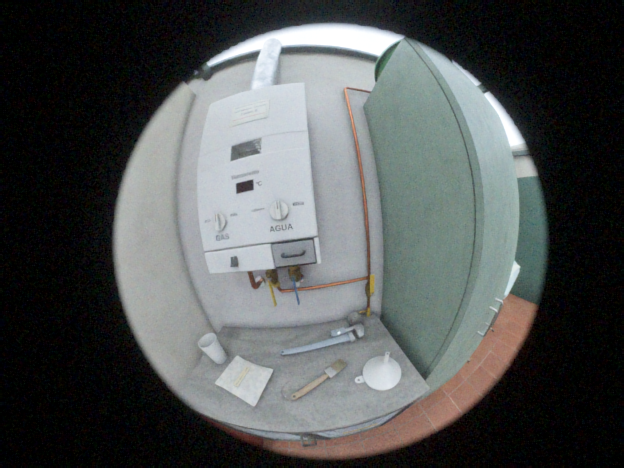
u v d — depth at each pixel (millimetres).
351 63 325
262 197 267
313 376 268
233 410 111
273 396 188
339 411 156
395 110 246
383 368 231
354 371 276
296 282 406
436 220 239
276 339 420
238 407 125
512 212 178
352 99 384
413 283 338
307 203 287
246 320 468
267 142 245
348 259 495
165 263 263
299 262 305
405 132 251
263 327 486
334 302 517
